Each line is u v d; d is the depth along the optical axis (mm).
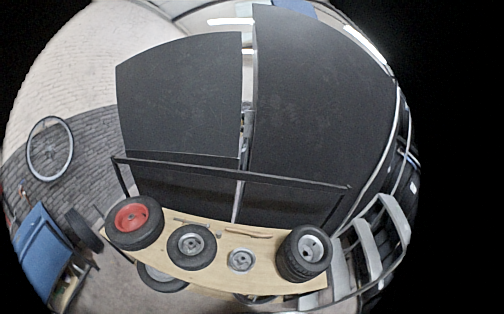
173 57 417
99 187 1373
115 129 1507
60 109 565
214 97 494
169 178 808
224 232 685
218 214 863
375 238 384
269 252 553
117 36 725
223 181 709
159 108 577
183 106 547
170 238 565
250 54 4437
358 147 358
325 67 254
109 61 911
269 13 181
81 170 1060
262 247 584
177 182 806
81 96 785
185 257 486
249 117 566
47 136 494
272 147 540
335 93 300
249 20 1367
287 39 250
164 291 649
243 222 845
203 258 483
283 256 419
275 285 393
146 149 738
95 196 1306
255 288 400
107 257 921
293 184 481
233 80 434
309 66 290
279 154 546
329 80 281
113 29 560
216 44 353
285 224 761
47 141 508
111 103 1290
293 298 497
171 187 846
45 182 505
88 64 633
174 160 723
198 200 841
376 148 284
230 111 511
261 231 674
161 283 697
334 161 458
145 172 845
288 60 312
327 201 579
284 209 698
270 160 574
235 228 641
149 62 442
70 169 891
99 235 1133
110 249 1010
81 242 951
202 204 851
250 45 3930
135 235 529
